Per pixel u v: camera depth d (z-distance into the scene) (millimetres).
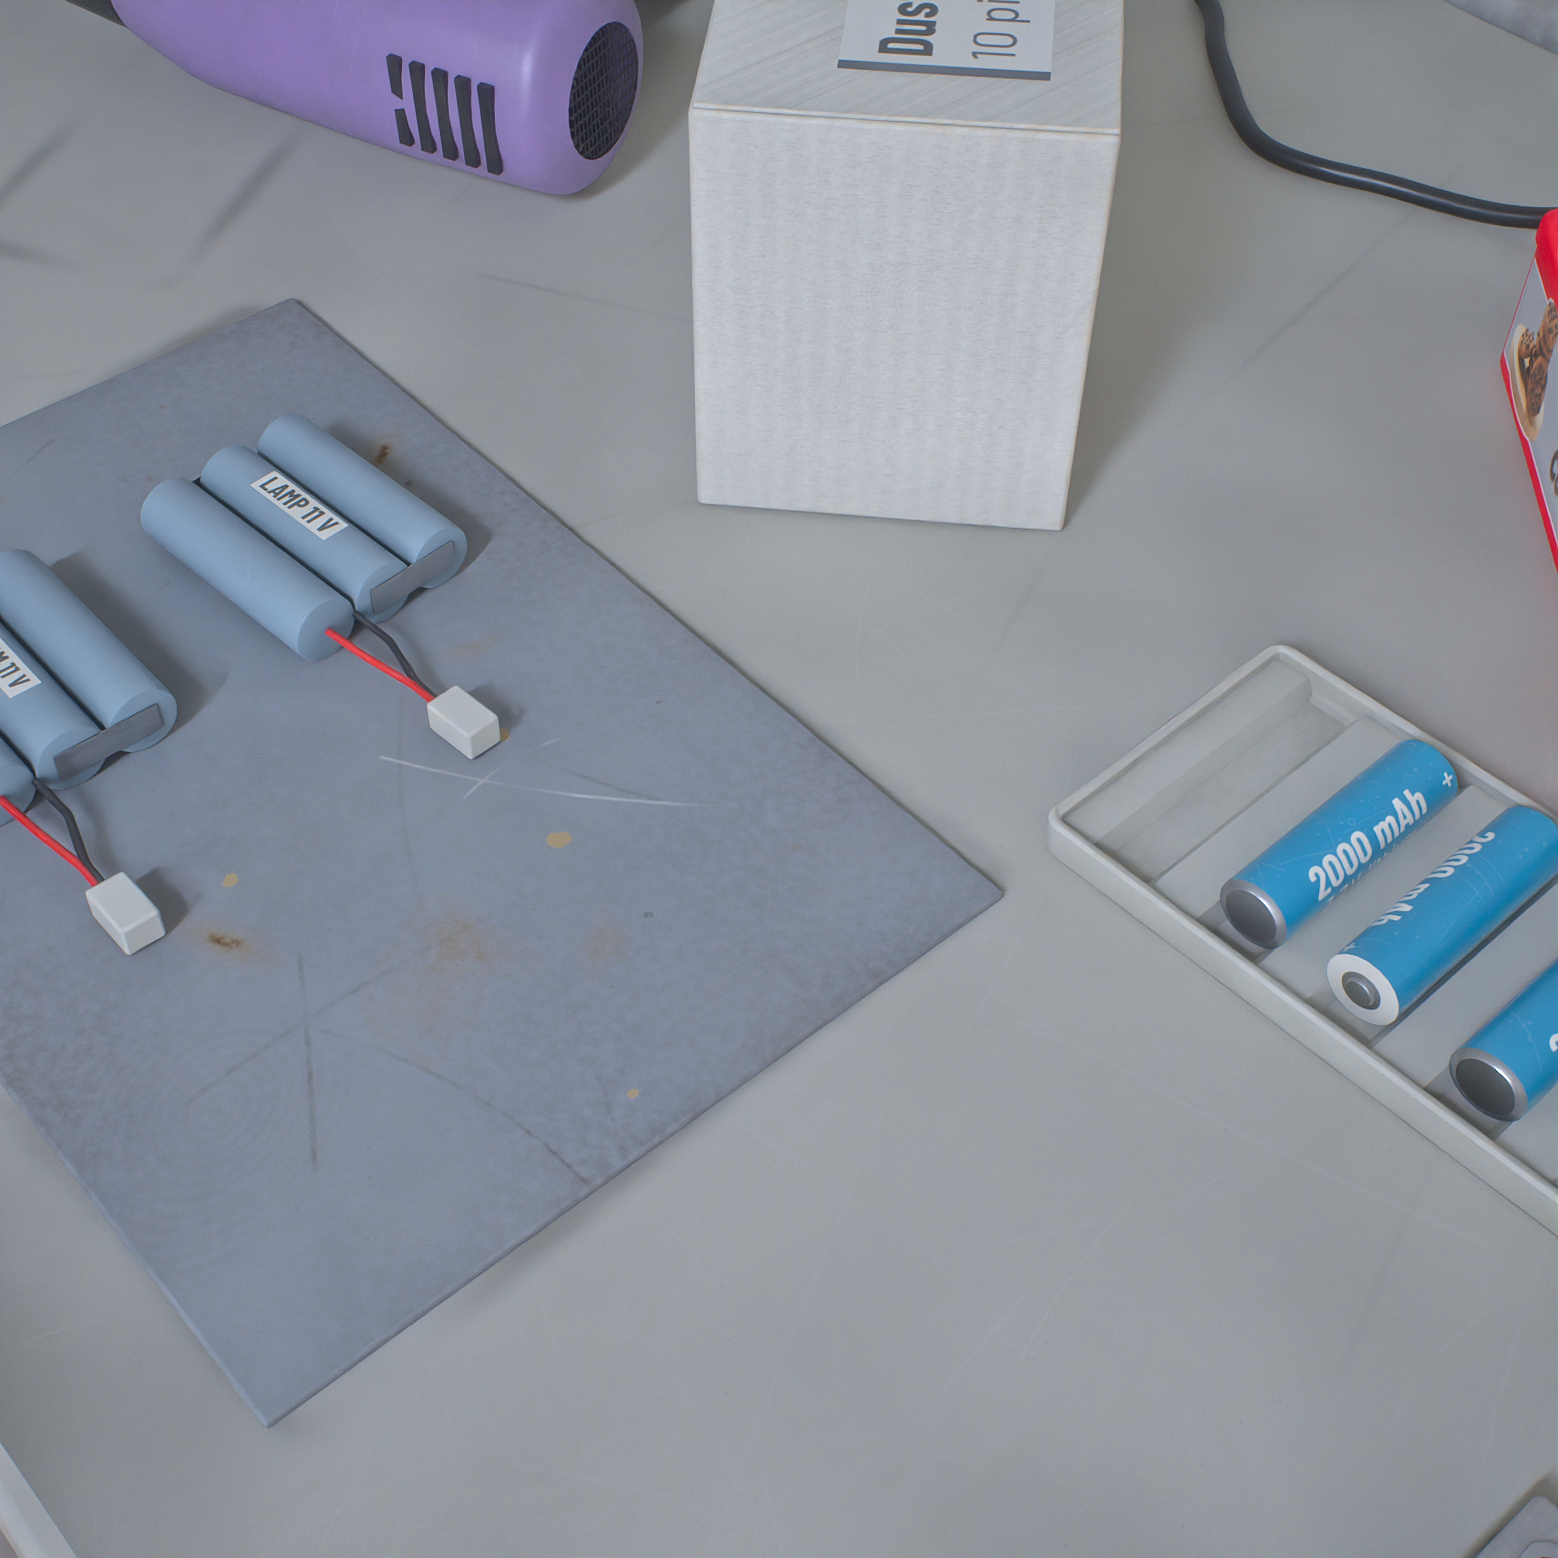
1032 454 579
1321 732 545
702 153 523
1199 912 502
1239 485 612
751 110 515
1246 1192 463
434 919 506
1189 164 715
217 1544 414
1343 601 581
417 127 674
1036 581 586
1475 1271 452
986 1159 468
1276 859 495
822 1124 474
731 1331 442
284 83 690
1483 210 686
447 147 673
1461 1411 432
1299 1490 421
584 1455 425
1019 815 532
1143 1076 482
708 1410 431
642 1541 414
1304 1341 441
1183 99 739
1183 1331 442
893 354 560
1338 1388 435
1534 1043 462
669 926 505
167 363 640
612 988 493
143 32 715
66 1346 440
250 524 578
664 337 655
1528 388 617
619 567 589
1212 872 509
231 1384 433
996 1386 434
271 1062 480
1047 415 569
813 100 516
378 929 504
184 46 703
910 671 564
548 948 501
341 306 663
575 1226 457
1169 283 673
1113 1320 444
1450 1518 419
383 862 517
